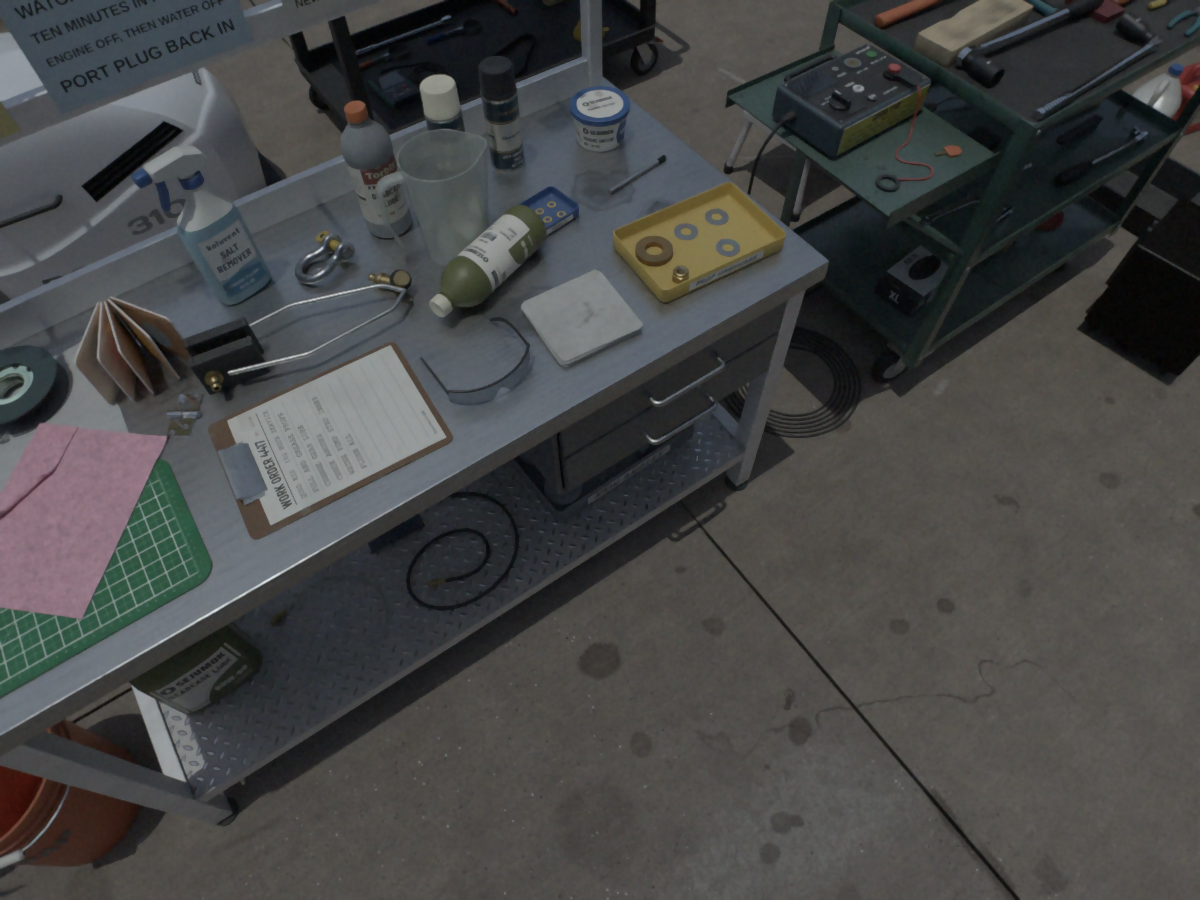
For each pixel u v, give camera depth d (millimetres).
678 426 1428
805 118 1480
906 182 1452
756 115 1571
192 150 1118
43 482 1126
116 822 1540
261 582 1038
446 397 1199
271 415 1181
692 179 1465
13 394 1220
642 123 1562
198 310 1310
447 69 2789
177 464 1143
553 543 1719
